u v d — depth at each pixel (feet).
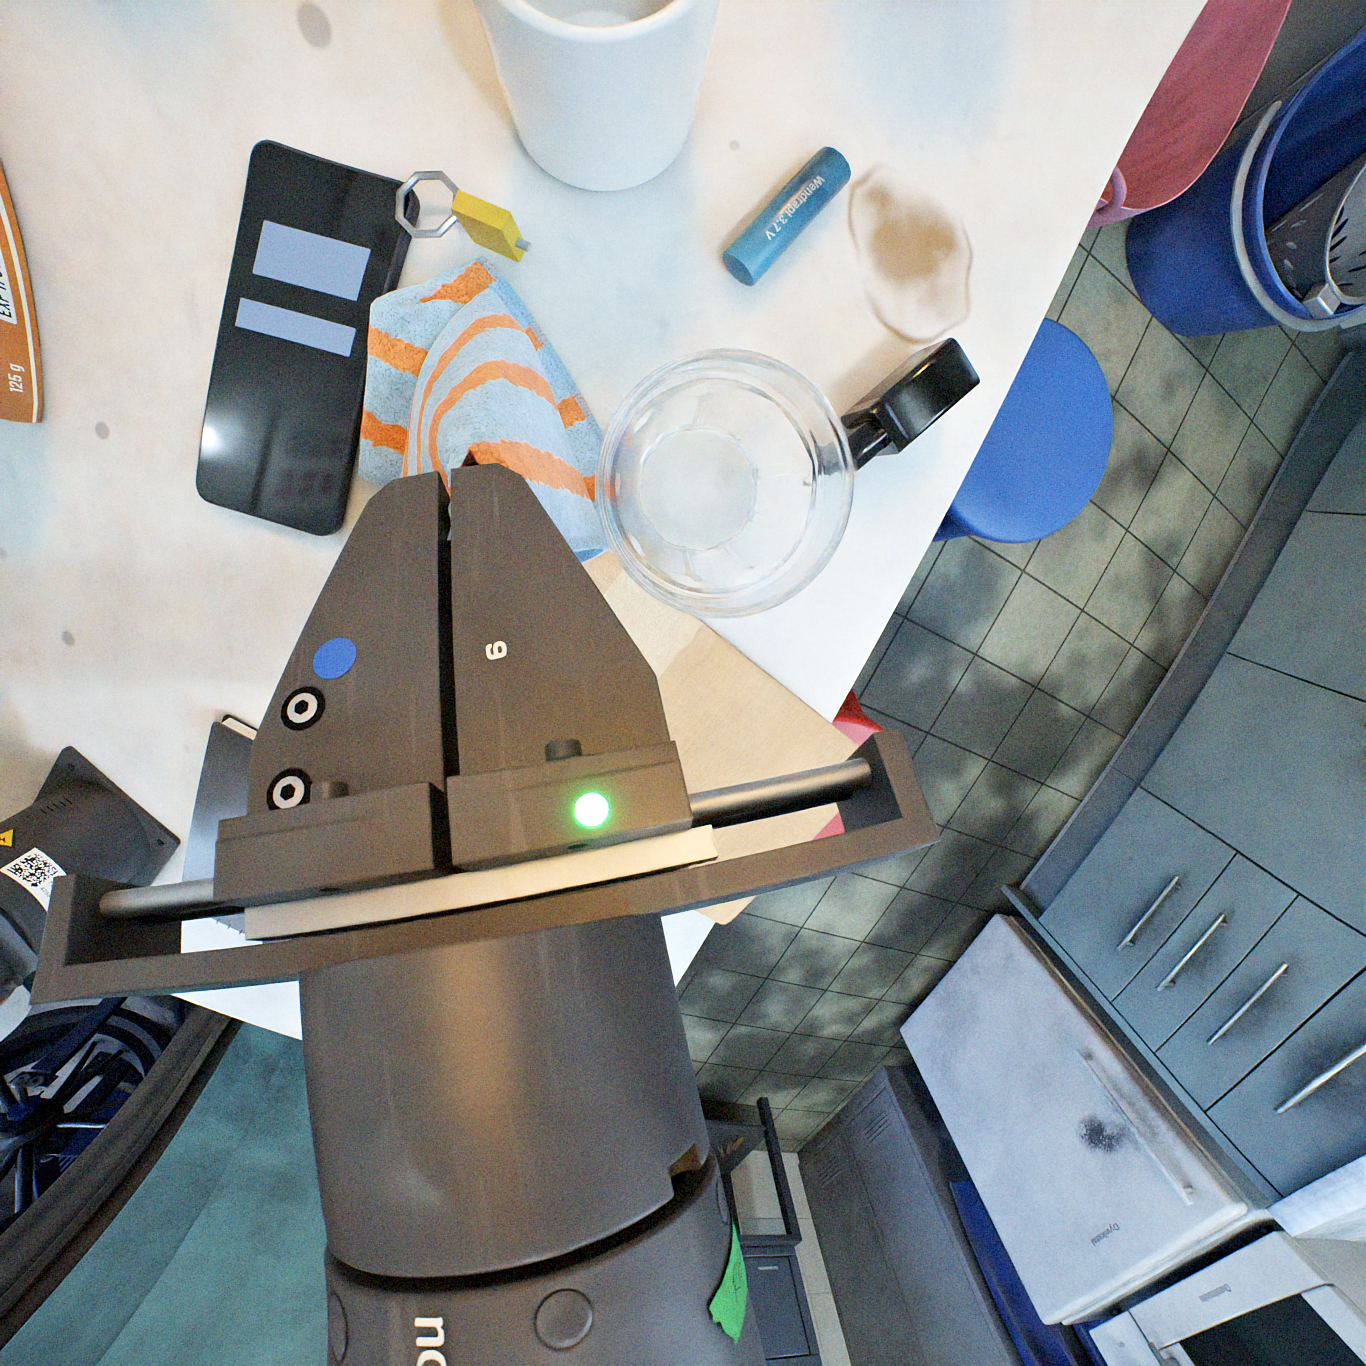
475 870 0.255
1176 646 3.906
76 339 0.605
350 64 0.539
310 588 0.800
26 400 0.604
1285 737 2.846
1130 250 2.701
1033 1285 2.826
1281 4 1.801
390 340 0.633
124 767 0.863
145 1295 2.007
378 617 0.306
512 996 0.191
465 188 0.620
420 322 0.633
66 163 0.541
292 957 0.226
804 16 0.574
